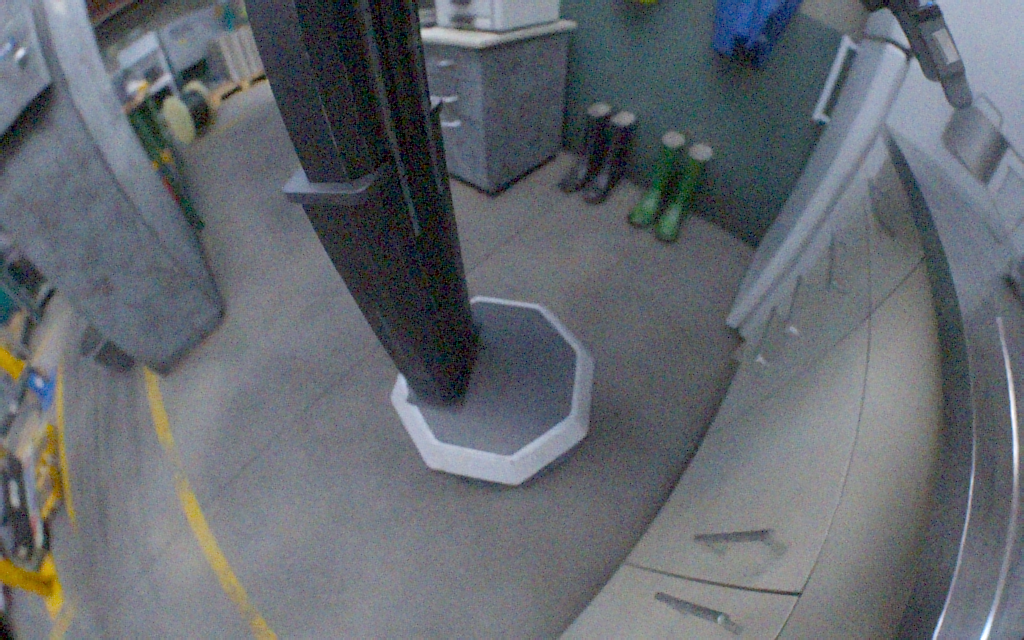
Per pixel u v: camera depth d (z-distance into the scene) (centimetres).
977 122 16.5
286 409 100.2
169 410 95.1
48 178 34.6
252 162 200.5
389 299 43.4
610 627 42.3
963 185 31.8
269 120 248.0
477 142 136.0
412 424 78.0
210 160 215.3
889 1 8.9
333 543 77.3
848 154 53.5
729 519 39.5
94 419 85.5
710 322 119.8
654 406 102.1
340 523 80.9
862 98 44.8
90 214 53.9
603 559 76.9
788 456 36.1
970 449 7.3
